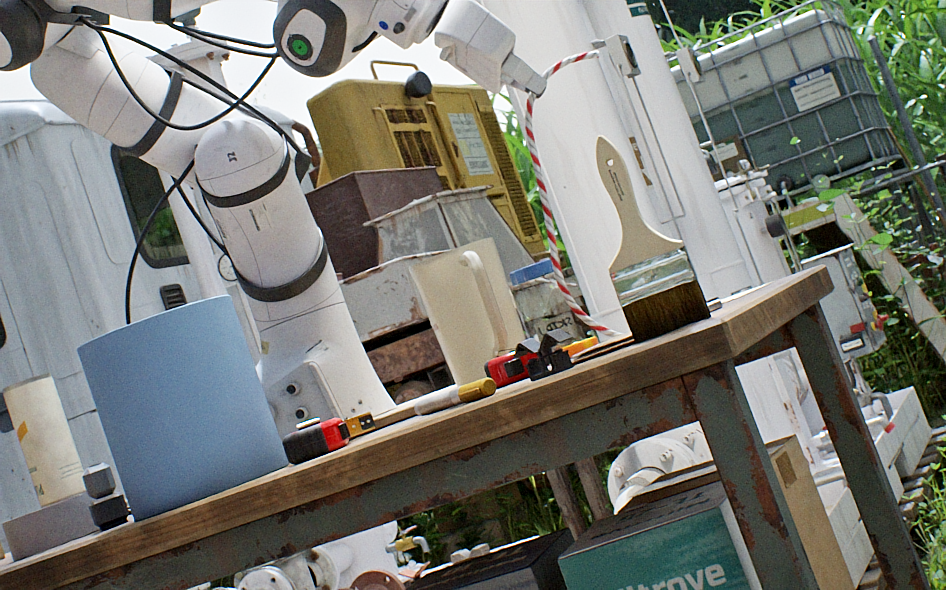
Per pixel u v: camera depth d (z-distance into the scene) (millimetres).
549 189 3824
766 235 4957
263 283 1939
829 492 3951
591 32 4208
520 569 1583
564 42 3799
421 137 10887
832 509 3603
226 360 1689
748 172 5072
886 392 6756
